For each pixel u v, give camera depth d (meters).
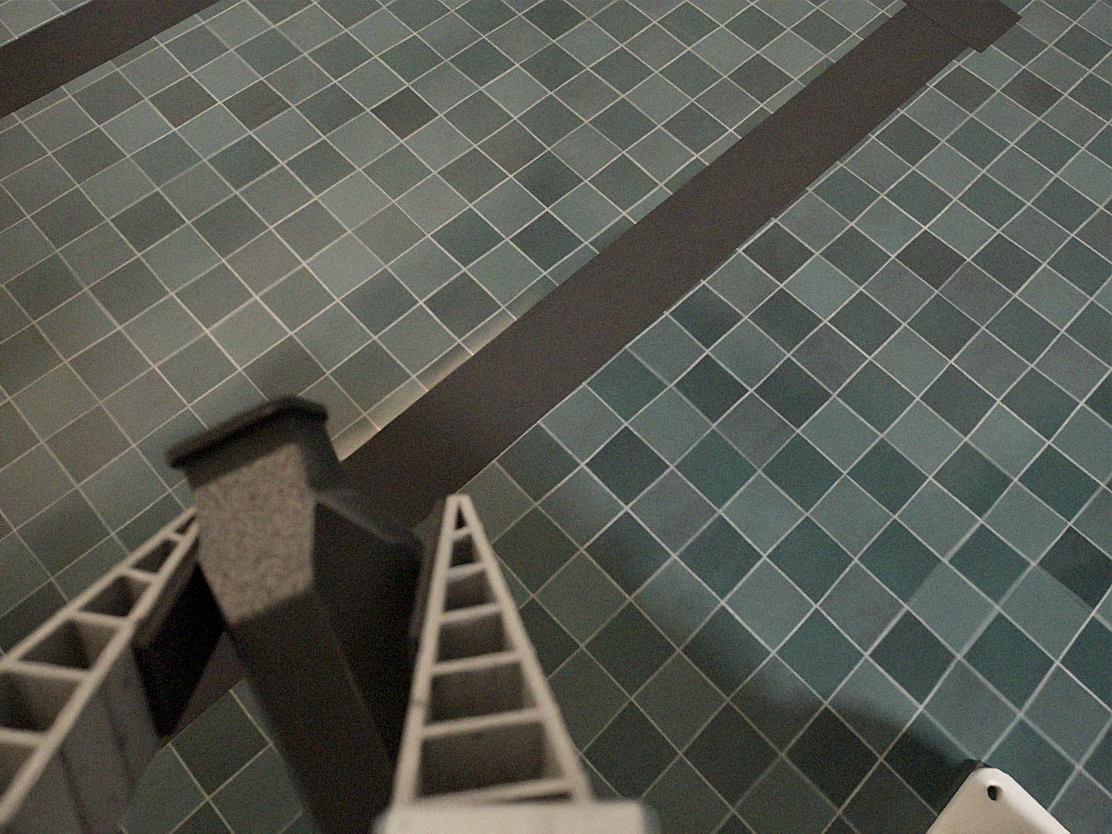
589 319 0.348
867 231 0.374
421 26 0.413
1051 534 0.319
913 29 0.428
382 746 0.105
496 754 0.088
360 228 0.362
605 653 0.293
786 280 0.361
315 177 0.372
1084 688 0.295
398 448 0.320
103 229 0.355
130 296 0.342
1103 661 0.300
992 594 0.308
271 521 0.113
